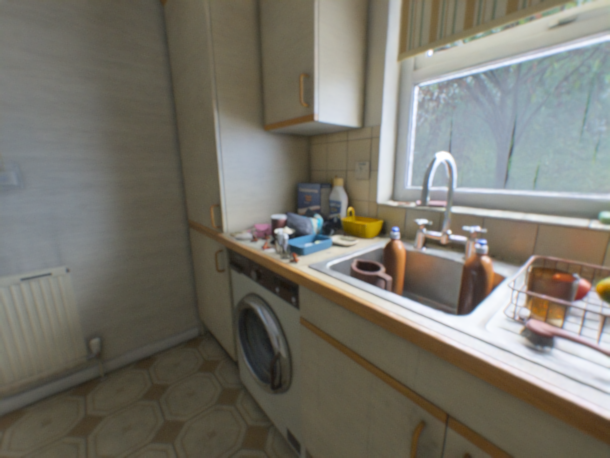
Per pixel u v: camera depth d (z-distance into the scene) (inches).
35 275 50.86
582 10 30.18
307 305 34.12
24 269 51.51
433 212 42.27
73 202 54.59
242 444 46.68
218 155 48.65
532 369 16.37
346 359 29.92
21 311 50.60
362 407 29.11
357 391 29.34
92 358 59.30
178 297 71.90
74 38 50.75
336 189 52.73
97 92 54.19
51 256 53.75
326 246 40.57
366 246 41.84
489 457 19.43
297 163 60.82
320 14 39.37
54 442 47.26
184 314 73.77
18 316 50.36
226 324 59.21
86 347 60.17
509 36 36.65
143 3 56.65
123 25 55.11
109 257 60.20
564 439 15.88
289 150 58.76
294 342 39.36
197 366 65.25
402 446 25.61
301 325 35.92
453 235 40.45
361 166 51.15
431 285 37.88
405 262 40.70
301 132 56.13
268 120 52.04
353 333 28.40
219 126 47.88
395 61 46.51
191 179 62.31
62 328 54.96
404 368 24.01
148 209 63.71
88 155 54.90
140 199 62.28
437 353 19.58
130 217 61.57
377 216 50.59
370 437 28.88
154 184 63.66
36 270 51.06
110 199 58.54
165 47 60.54
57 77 50.13
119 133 57.65
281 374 40.60
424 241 39.64
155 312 68.66
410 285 40.39
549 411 14.92
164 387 59.02
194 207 63.85
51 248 53.55
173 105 63.52
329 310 30.88
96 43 52.88
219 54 45.79
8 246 49.60
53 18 48.55
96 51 53.07
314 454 38.56
